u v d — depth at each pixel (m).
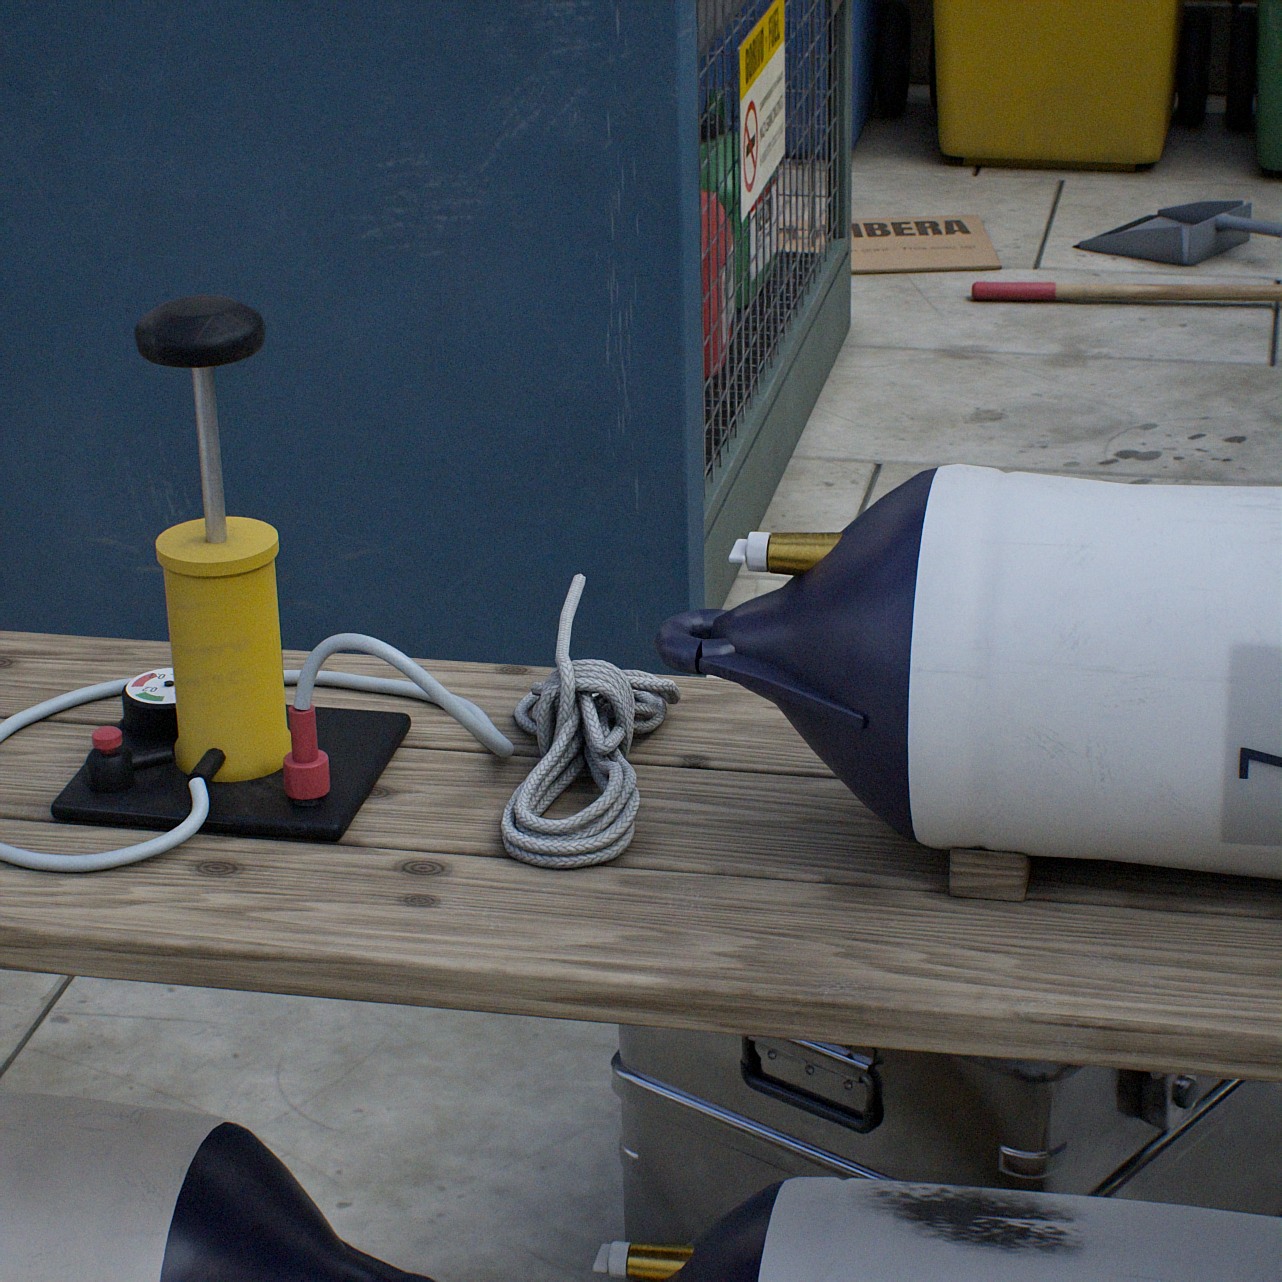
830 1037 1.577
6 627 3.149
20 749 1.849
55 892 1.687
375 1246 2.485
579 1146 2.609
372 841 1.733
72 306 2.963
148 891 1.686
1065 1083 2.124
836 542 1.658
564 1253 2.471
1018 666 1.569
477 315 2.787
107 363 2.972
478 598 2.904
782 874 1.689
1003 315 4.577
